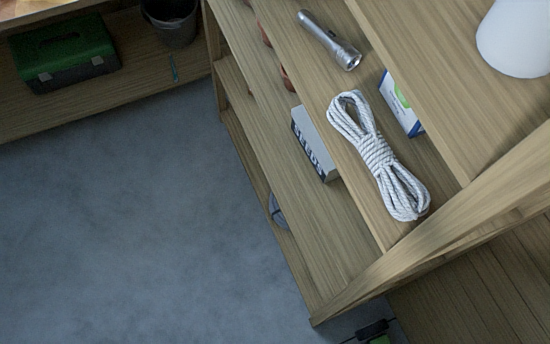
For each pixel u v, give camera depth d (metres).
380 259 0.856
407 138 0.904
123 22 2.304
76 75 2.113
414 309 1.763
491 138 0.525
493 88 0.550
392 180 0.798
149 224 2.137
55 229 2.121
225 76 1.847
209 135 2.319
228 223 2.146
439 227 0.602
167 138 2.307
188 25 2.120
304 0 1.029
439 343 1.664
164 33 2.139
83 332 1.957
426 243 0.654
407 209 0.775
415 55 0.566
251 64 1.393
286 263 2.081
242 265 2.073
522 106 0.541
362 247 1.186
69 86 2.159
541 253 0.981
